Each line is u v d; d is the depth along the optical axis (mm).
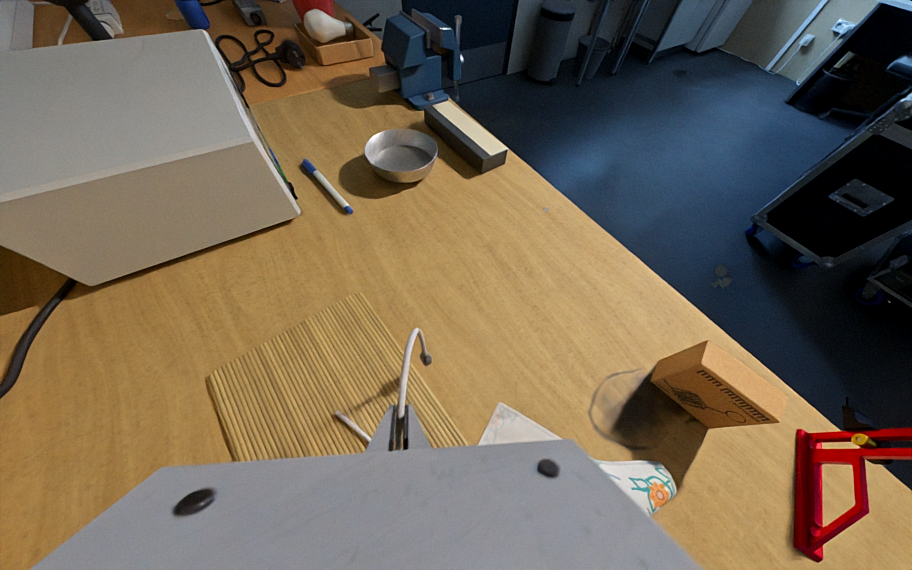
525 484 73
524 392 291
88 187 245
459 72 561
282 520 58
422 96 555
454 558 52
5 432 243
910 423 1218
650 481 246
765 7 2969
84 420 251
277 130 485
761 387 239
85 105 289
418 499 66
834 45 2743
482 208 425
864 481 232
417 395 279
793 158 2242
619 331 336
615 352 322
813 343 1387
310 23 610
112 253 292
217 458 244
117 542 51
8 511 218
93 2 621
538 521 62
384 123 519
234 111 302
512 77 2600
